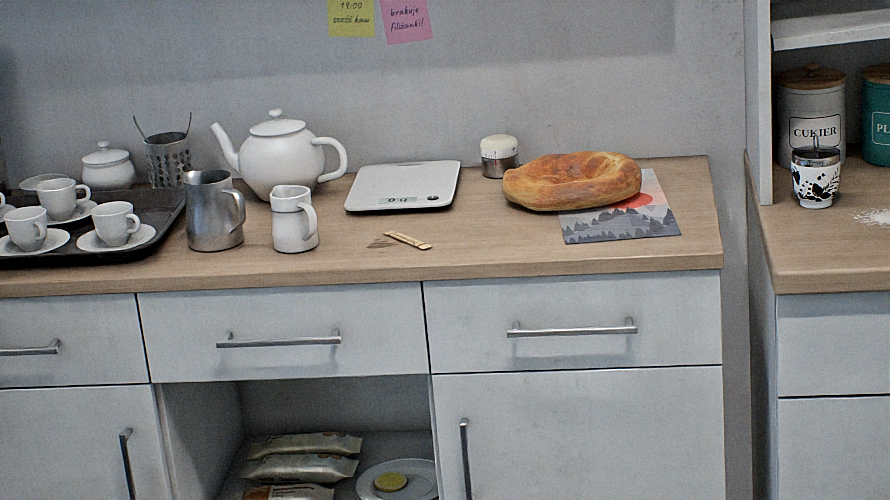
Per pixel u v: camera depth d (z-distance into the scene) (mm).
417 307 2281
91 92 2684
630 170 2418
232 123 2678
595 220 2356
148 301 2322
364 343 2311
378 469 2660
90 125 2706
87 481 2444
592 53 2571
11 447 2436
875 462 2196
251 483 2700
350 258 2299
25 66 2679
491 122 2631
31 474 2450
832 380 2158
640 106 2595
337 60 2620
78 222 2545
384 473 2644
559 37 2567
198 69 2650
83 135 2714
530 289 2253
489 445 2350
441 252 2290
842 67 2524
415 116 2641
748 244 2640
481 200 2490
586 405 2310
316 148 2547
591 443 2331
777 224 2252
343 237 2385
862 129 2468
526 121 2624
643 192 2455
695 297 2232
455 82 2612
